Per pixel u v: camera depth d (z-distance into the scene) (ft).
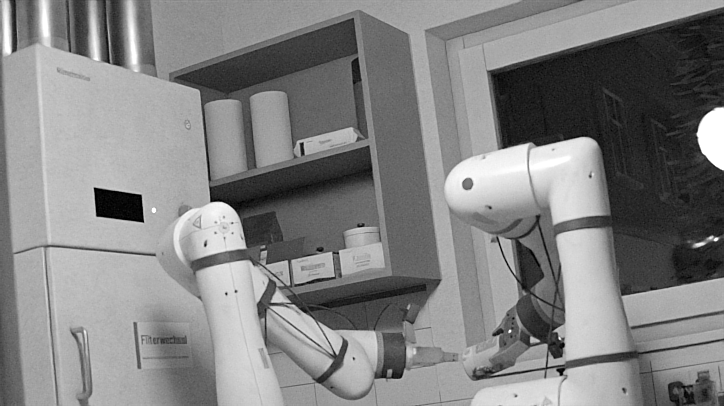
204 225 6.821
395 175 9.719
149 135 8.597
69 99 7.865
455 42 10.786
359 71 10.235
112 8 9.074
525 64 10.438
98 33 9.247
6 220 3.870
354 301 10.601
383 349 8.169
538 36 10.282
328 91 10.831
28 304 7.491
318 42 10.243
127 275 8.074
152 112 8.681
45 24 8.082
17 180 7.643
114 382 7.735
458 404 9.974
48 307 7.411
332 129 10.772
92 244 7.807
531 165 6.482
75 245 7.659
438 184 10.277
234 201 11.184
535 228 7.361
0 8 8.318
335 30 9.981
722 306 9.236
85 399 7.450
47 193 7.506
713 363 8.874
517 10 10.246
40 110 7.596
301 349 7.604
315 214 10.787
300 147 10.066
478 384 9.913
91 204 7.875
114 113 8.276
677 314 9.425
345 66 10.759
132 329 8.010
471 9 10.255
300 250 10.335
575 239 6.316
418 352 8.151
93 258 7.790
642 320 9.576
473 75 10.582
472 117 10.551
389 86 9.945
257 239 10.732
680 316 9.411
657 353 9.133
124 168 8.265
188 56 11.078
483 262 10.451
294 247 10.391
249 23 11.508
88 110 8.025
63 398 7.276
